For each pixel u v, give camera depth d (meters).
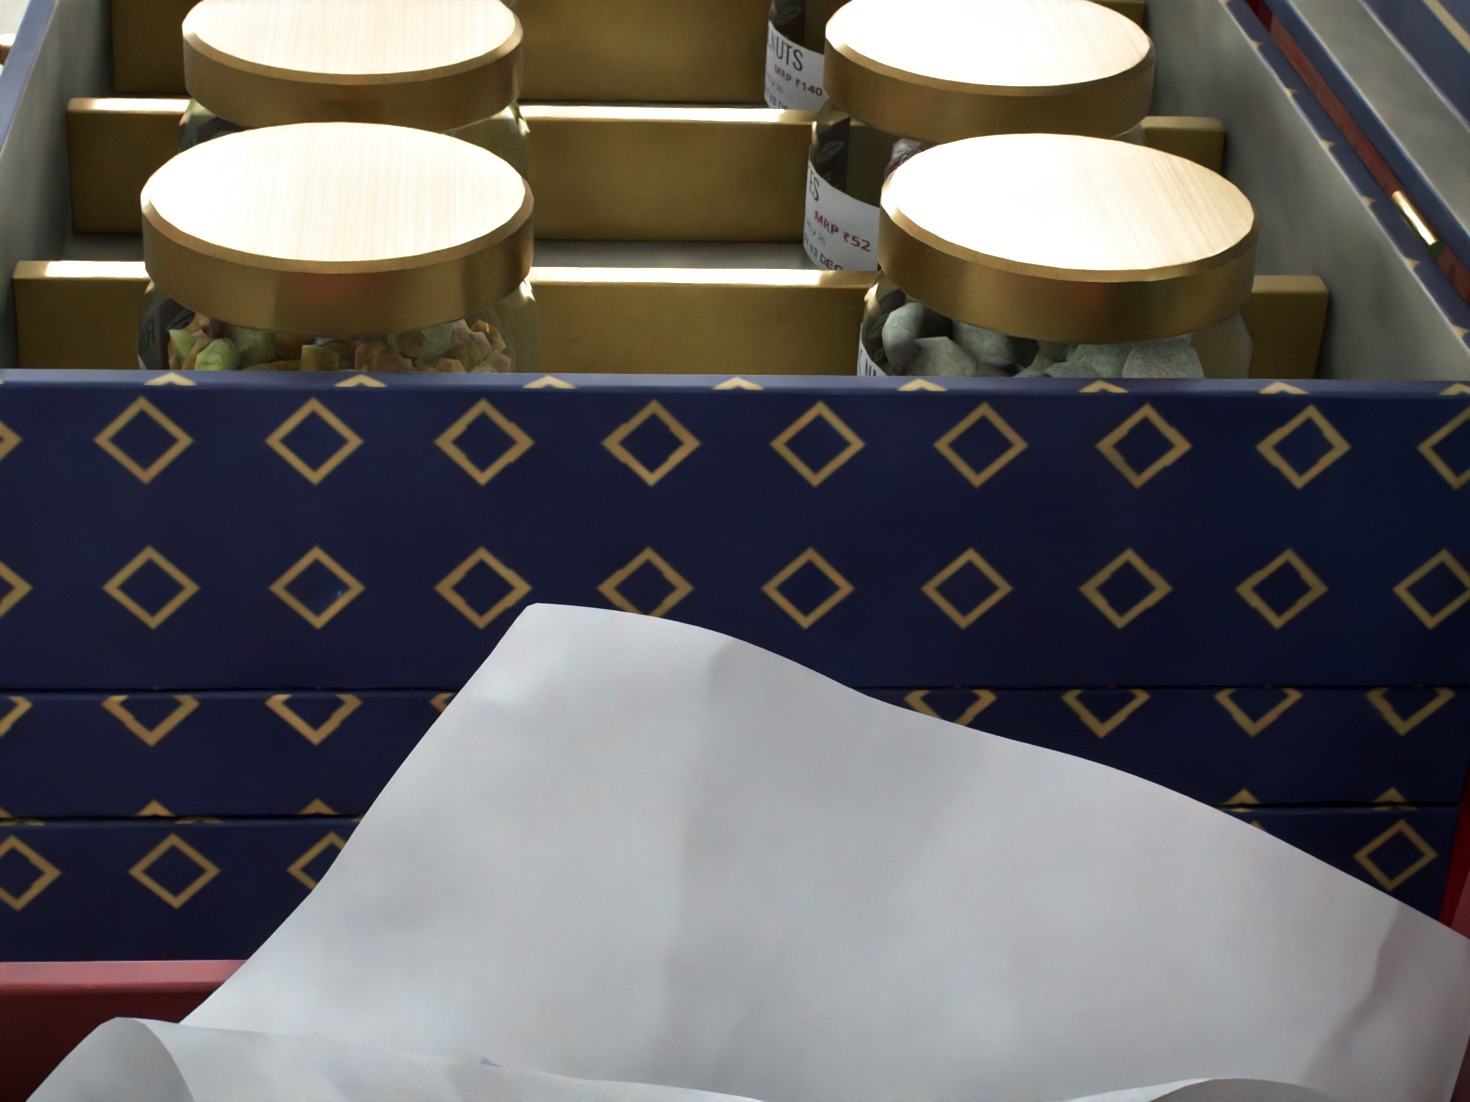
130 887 0.501
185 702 0.485
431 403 0.465
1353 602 0.496
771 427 0.472
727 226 0.645
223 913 0.506
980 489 0.480
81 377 0.460
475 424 0.467
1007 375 0.519
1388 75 0.597
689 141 0.635
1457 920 0.376
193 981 0.360
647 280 0.557
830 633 0.490
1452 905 0.590
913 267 0.498
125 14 0.700
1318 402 0.478
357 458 0.468
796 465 0.475
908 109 0.566
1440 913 0.588
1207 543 0.488
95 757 0.489
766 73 0.679
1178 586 0.492
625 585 0.483
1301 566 0.492
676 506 0.477
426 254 0.477
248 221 0.485
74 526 0.470
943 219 0.500
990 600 0.490
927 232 0.495
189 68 0.567
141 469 0.466
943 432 0.475
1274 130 0.612
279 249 0.475
